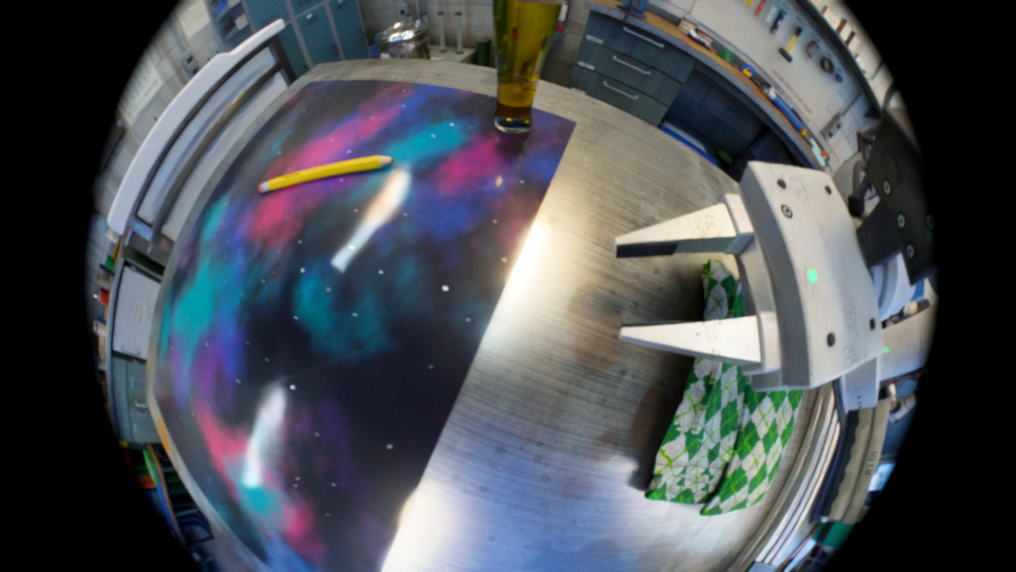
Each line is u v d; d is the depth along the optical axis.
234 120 0.227
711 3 0.498
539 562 0.088
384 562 0.074
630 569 0.081
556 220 0.169
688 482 0.100
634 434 0.125
